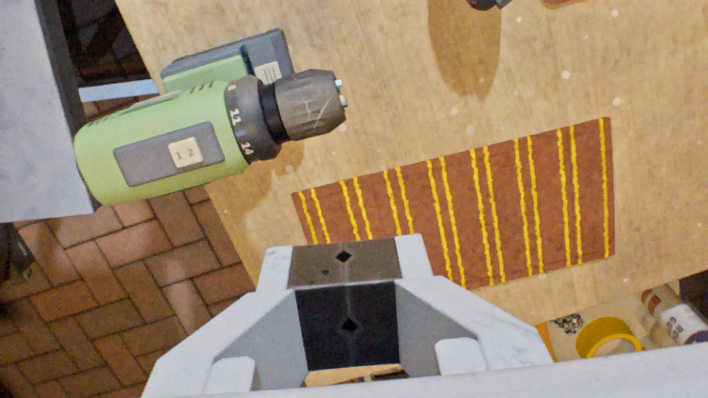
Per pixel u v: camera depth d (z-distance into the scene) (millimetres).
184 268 1642
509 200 595
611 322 885
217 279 1662
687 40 530
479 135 567
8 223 1537
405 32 521
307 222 598
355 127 559
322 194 584
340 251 94
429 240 613
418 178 580
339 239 608
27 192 615
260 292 84
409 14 514
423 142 569
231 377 65
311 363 91
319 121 336
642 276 650
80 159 332
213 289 1677
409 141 568
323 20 513
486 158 573
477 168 578
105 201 348
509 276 638
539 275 644
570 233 616
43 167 603
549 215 605
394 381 53
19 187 612
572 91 550
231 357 68
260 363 78
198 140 324
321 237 607
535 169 581
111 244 1601
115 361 1793
